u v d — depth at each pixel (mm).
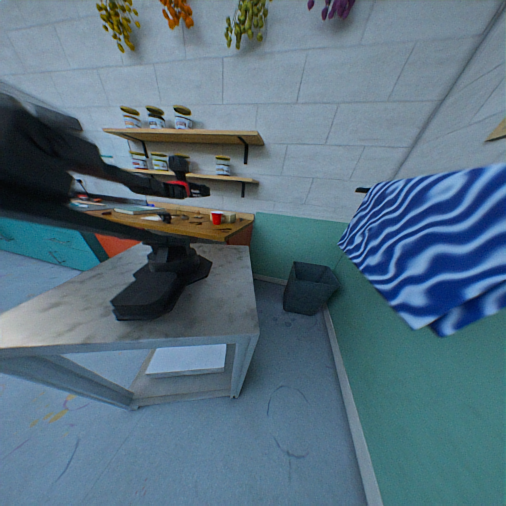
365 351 661
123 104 968
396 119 709
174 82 839
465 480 301
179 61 784
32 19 839
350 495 474
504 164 167
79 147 112
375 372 579
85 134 1147
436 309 184
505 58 455
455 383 355
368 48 617
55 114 1000
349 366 734
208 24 689
